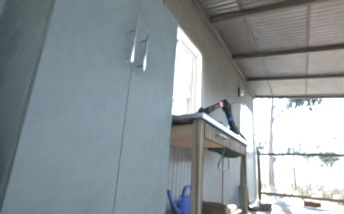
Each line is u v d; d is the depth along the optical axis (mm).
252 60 4052
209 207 1694
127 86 887
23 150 532
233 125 2228
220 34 3451
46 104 591
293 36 3162
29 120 550
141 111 954
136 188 883
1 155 550
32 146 551
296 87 4915
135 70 940
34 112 562
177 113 2101
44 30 623
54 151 600
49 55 610
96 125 734
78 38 699
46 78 597
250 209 3444
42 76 588
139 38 983
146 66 1013
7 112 600
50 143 592
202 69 2813
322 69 3932
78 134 671
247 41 3507
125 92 874
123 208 810
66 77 651
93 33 755
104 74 784
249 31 3186
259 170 5412
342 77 3914
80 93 690
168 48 1207
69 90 656
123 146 839
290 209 3871
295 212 3562
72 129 654
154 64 1073
